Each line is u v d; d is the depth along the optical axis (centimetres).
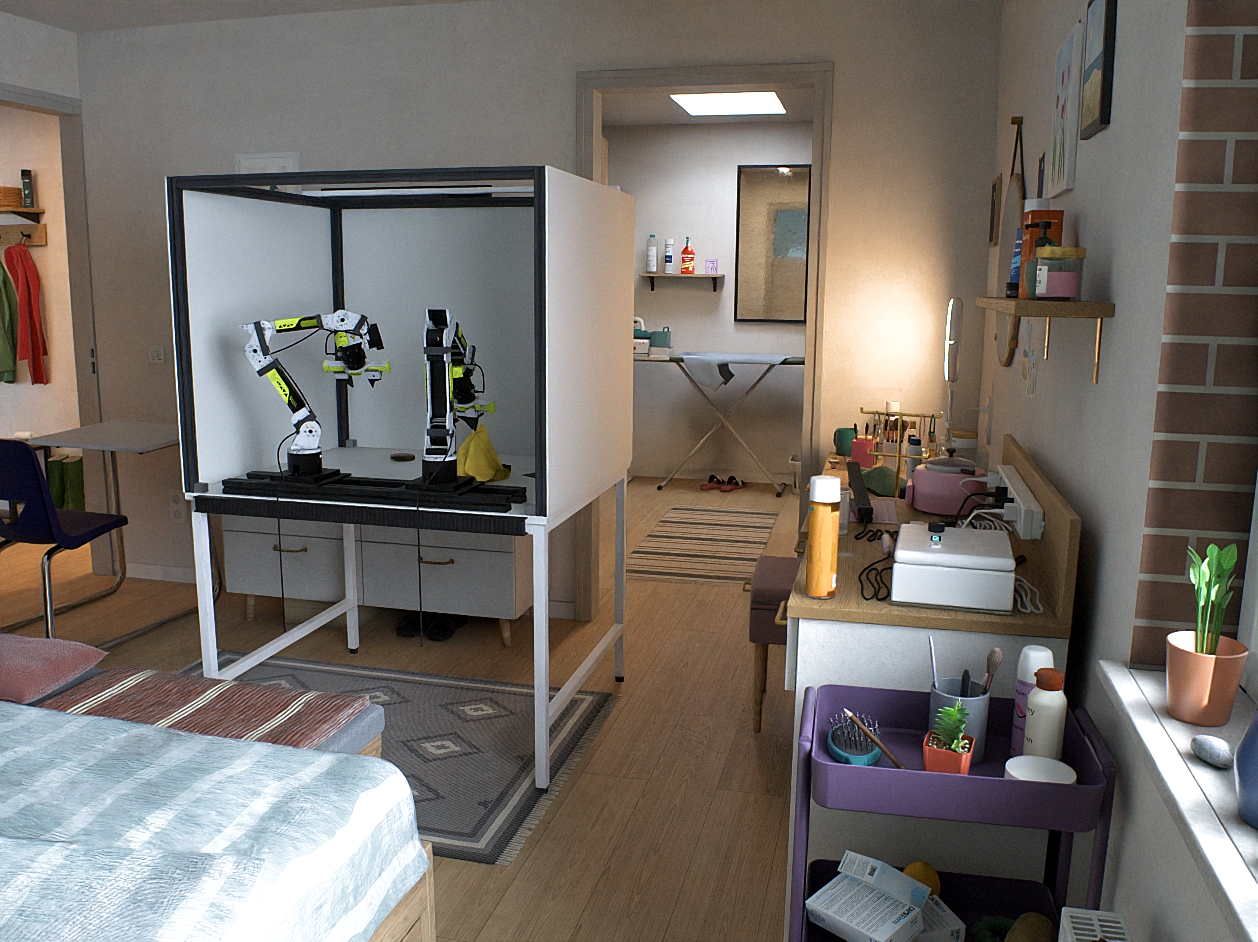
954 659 162.9
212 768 172.2
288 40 413.2
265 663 370.3
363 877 159.0
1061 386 201.1
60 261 574.1
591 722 325.0
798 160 682.6
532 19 388.3
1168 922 110.1
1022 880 159.9
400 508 272.9
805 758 139.0
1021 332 265.5
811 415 388.1
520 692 347.8
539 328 256.1
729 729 321.7
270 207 321.4
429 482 272.6
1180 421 129.3
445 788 280.4
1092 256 175.5
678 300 717.8
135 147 438.3
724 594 462.8
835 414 386.7
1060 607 157.3
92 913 127.2
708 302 713.1
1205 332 126.8
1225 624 132.1
